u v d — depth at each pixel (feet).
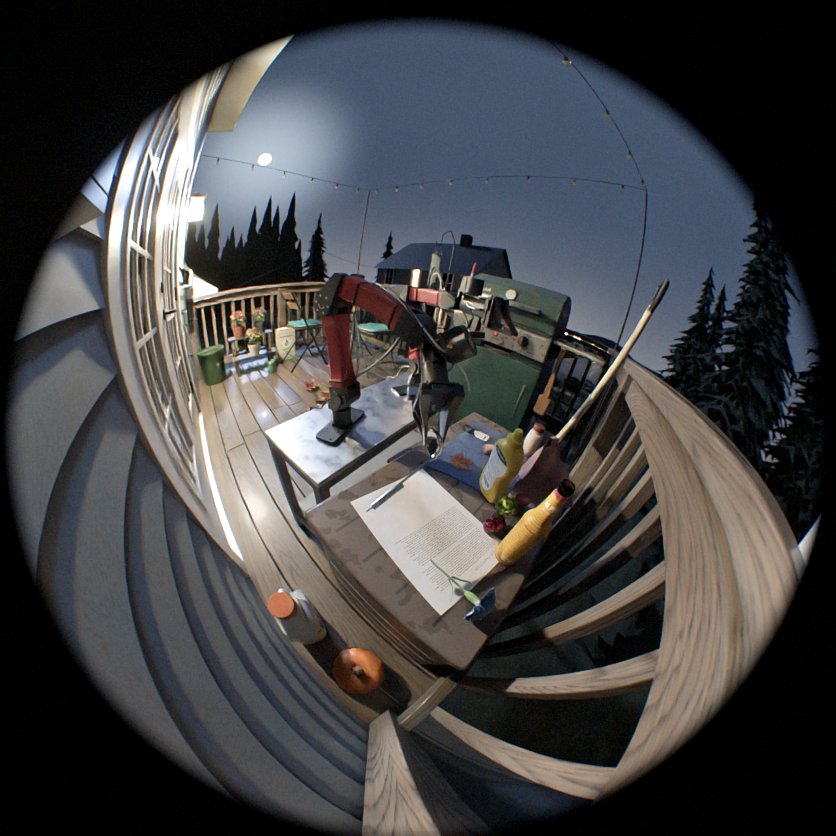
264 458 4.014
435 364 1.484
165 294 2.061
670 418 0.597
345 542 1.326
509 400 4.122
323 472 1.816
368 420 2.534
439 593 1.134
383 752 0.438
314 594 2.291
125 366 0.651
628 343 1.854
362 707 1.226
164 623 0.307
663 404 0.704
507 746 0.275
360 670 1.395
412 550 1.356
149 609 0.279
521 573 1.266
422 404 1.390
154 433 1.055
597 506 1.677
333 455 2.000
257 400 5.664
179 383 2.786
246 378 6.695
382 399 2.972
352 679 1.350
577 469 2.671
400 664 1.751
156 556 0.531
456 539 1.461
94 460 0.290
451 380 4.849
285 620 1.409
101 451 0.352
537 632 1.082
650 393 0.922
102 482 0.314
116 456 0.470
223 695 0.264
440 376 1.460
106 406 0.441
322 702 0.943
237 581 1.639
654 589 0.445
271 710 0.408
